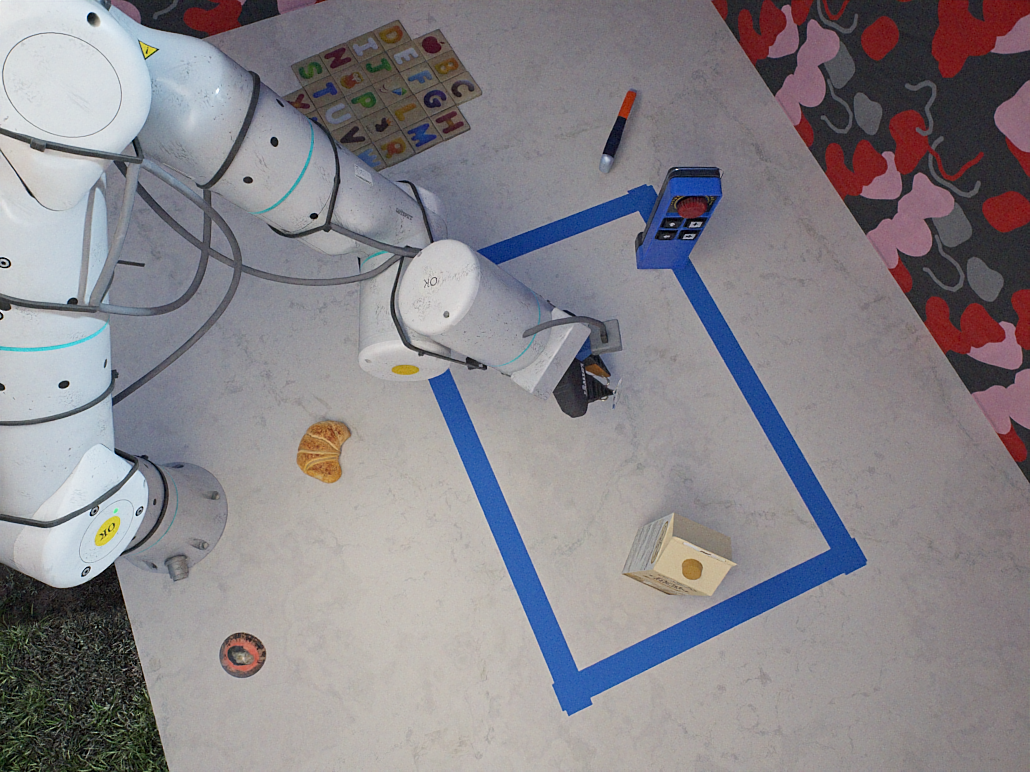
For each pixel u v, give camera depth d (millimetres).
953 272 1006
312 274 1094
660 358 1069
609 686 923
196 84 505
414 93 1196
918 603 969
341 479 996
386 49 1222
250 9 1215
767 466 1022
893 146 1020
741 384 1060
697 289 1107
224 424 1015
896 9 924
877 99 1013
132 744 1621
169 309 573
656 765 896
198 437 1008
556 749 898
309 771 881
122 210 454
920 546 993
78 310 478
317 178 599
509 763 891
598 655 935
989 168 887
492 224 1131
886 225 1095
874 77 1003
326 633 932
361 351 699
